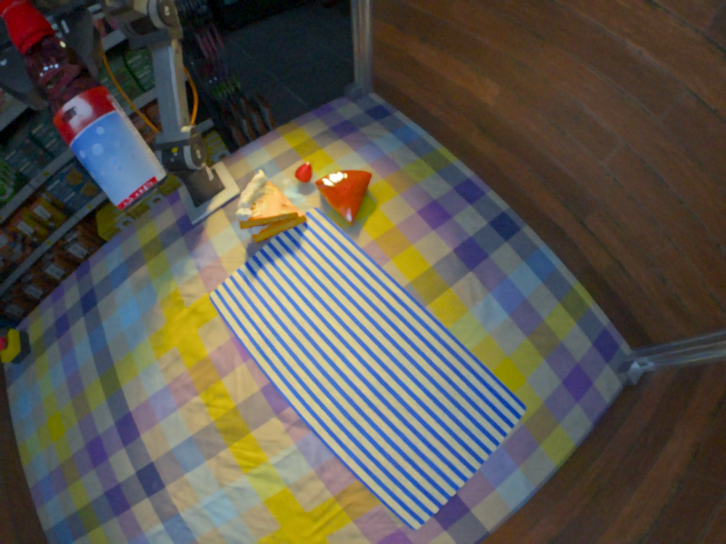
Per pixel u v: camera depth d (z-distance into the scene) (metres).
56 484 0.392
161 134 0.477
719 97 0.169
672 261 0.326
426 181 0.635
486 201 0.615
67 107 0.142
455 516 0.399
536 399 0.465
